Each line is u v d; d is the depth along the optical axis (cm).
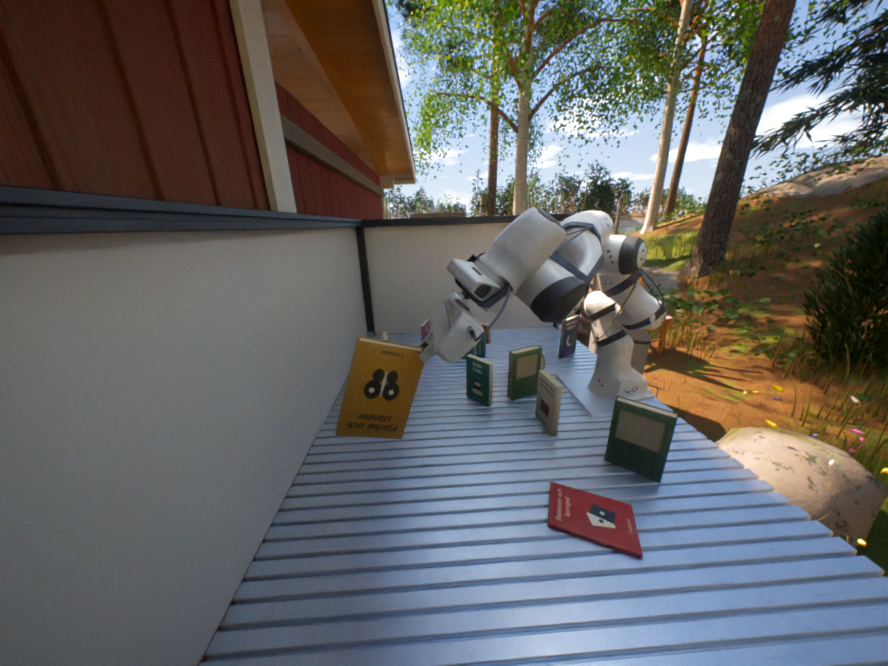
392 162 292.3
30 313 28.3
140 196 48.5
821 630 47.6
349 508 70.8
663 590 53.6
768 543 60.4
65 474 30.5
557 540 62.3
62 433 30.4
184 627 43.7
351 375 50.0
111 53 44.8
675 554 59.0
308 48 122.7
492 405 109.2
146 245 40.4
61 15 38.8
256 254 66.4
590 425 96.9
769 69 385.3
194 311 48.2
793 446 148.8
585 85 478.5
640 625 48.8
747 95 401.5
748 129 408.9
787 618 49.1
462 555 60.0
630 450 77.4
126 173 46.4
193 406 47.1
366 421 53.5
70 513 30.7
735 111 415.8
